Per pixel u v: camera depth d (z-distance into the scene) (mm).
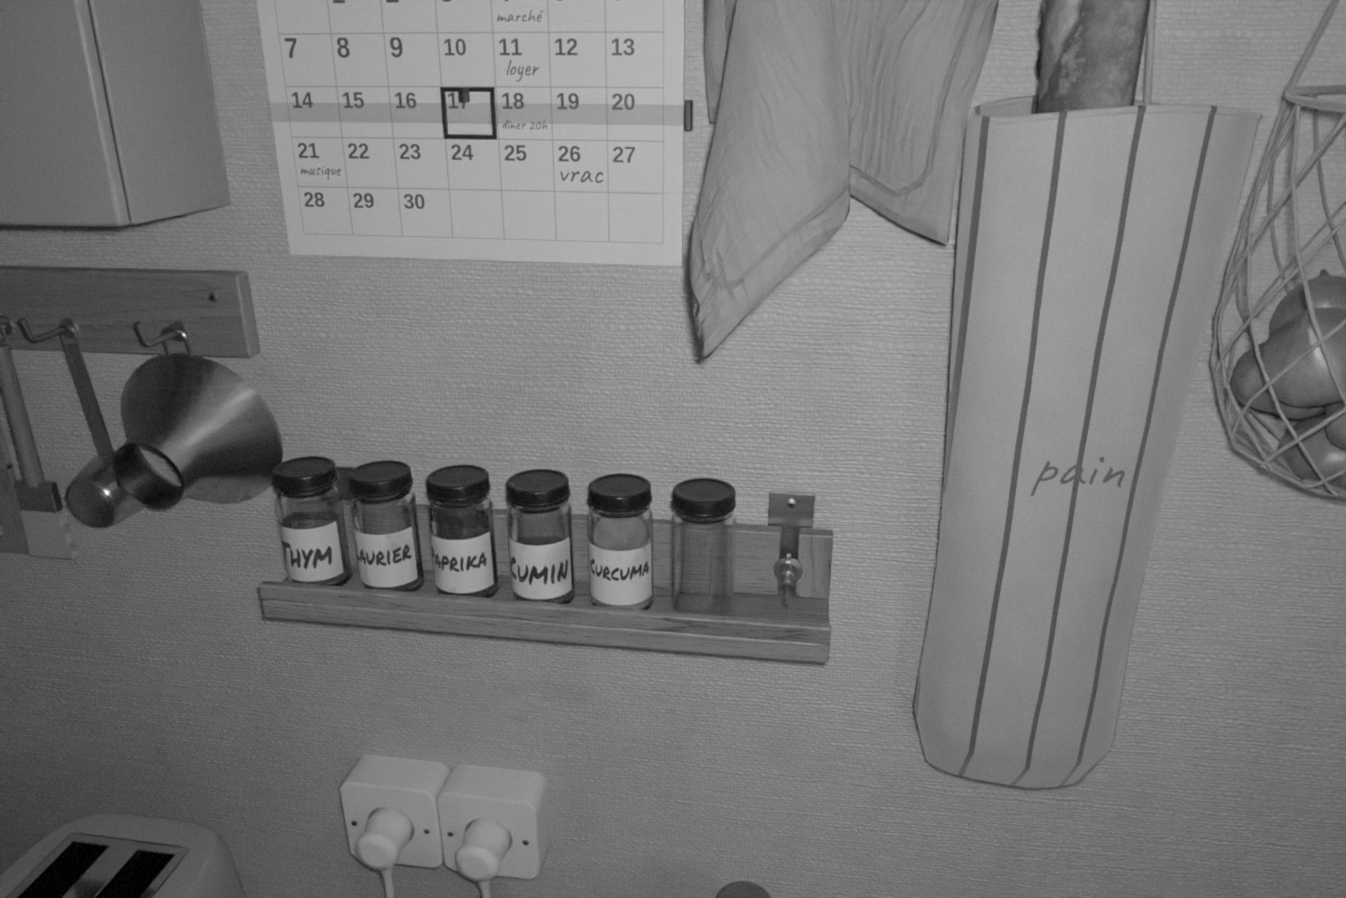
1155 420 514
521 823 754
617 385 646
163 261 660
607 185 590
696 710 734
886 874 766
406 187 608
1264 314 571
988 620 573
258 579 748
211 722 810
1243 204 550
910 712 708
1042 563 547
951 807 734
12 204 539
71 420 719
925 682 635
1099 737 603
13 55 507
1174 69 530
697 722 738
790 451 646
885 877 768
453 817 762
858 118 526
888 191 527
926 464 636
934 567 662
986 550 556
